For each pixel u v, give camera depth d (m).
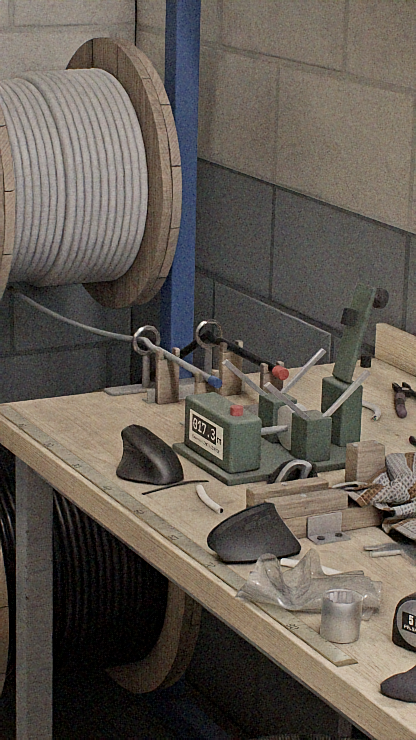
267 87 3.484
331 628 2.084
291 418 2.678
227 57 3.608
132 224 3.371
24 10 3.828
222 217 3.697
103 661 3.599
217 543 2.290
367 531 2.421
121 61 3.403
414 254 3.111
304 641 2.087
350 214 3.276
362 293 2.695
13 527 3.426
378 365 3.169
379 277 3.213
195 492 2.546
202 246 3.786
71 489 2.618
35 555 2.923
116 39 3.451
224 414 2.600
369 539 2.394
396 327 3.183
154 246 3.363
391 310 3.191
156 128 3.307
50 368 4.064
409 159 3.093
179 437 2.772
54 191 3.289
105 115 3.345
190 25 3.501
